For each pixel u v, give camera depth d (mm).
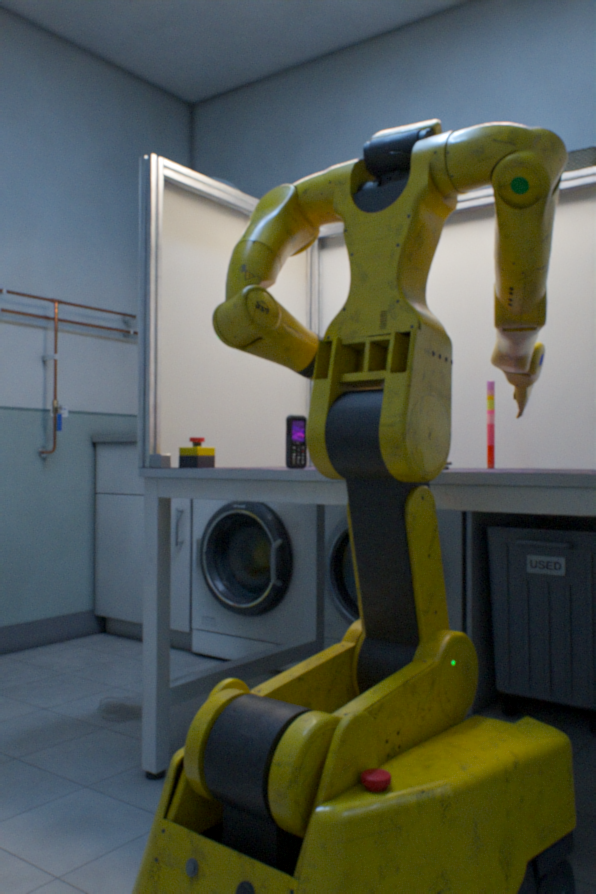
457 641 1306
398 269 1274
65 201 3499
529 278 1295
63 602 3469
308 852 951
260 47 3567
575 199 2141
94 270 3625
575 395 2131
